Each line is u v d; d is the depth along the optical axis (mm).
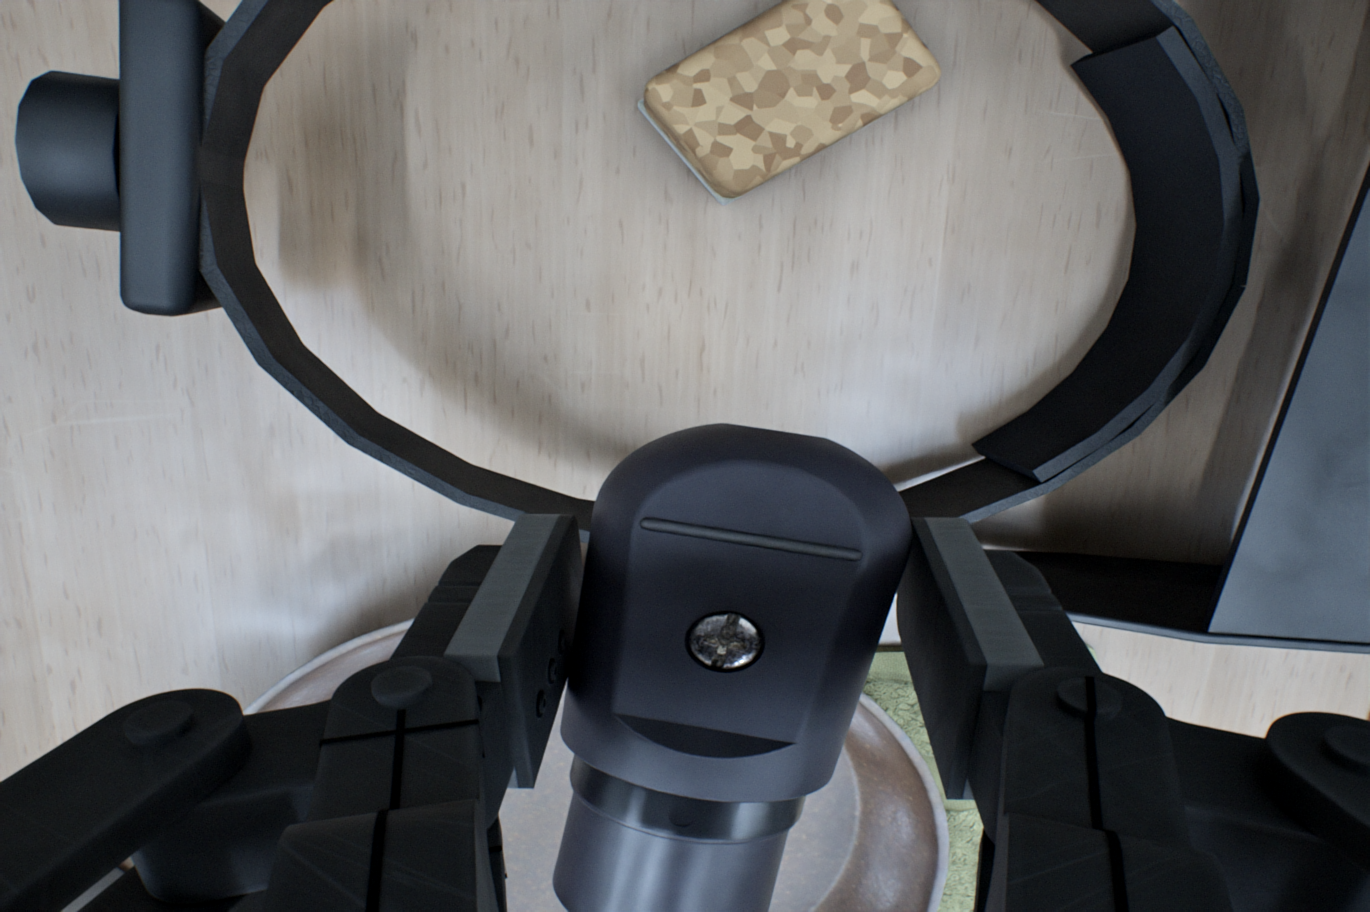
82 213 156
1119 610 193
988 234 213
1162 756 72
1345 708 253
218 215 163
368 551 229
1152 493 233
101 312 210
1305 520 178
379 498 226
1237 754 79
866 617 106
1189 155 189
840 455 109
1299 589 182
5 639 233
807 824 246
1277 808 73
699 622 104
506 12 196
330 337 214
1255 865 73
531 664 97
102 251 207
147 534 226
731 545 104
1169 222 202
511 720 93
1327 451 174
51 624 232
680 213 209
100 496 223
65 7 192
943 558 106
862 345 219
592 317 215
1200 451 230
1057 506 233
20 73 196
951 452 228
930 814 222
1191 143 186
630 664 105
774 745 103
